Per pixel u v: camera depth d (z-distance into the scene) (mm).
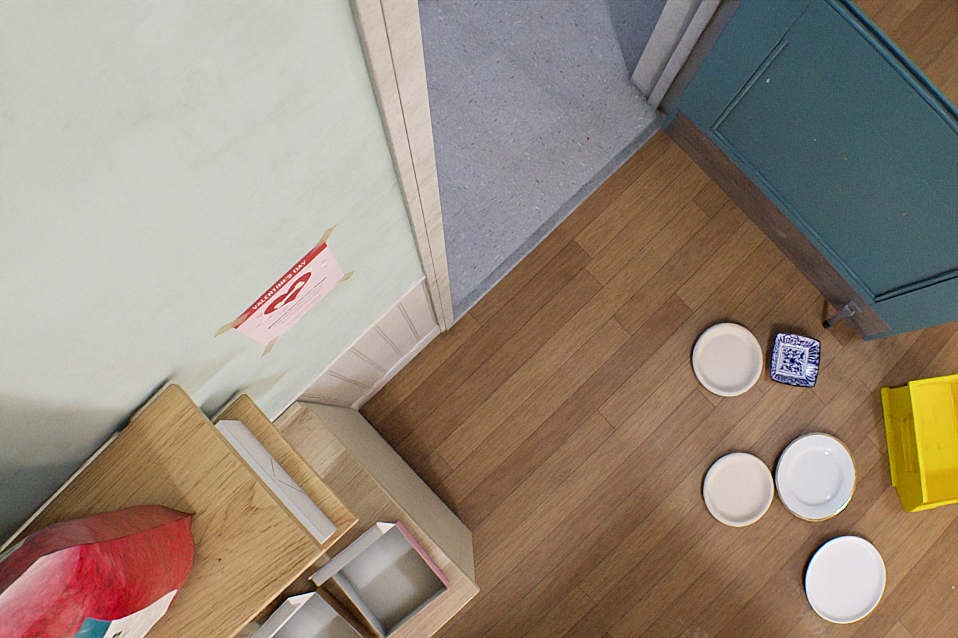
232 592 858
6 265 478
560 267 2595
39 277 521
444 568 1598
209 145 568
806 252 2453
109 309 646
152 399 914
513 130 2655
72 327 616
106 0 371
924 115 1578
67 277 551
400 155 875
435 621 1584
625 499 2499
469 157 2642
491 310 2576
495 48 2693
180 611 854
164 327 773
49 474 829
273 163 677
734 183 2512
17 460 729
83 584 595
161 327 767
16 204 440
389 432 2523
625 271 2595
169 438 880
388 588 1591
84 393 739
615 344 2563
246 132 596
